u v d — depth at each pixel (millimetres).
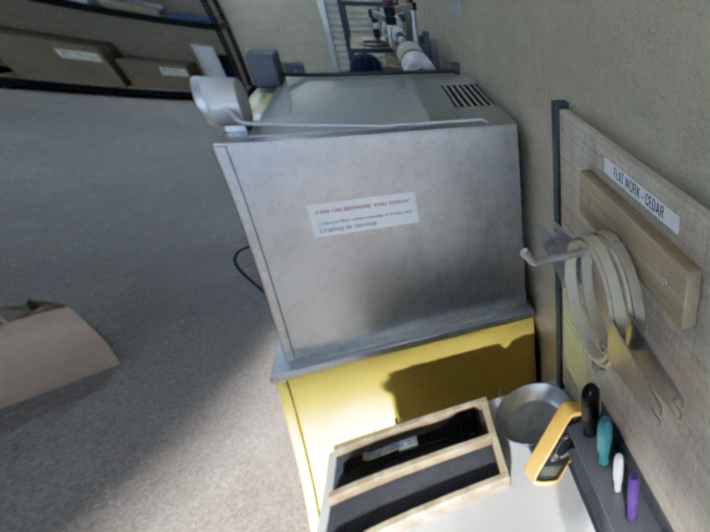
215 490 1798
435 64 2221
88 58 5605
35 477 1944
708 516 566
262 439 1939
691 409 563
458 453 911
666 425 630
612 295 563
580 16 784
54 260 3008
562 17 856
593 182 687
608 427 737
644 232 562
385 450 897
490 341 1305
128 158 4287
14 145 4364
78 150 4365
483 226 1203
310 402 1147
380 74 1498
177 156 4392
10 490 1924
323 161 992
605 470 765
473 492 839
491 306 1304
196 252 3070
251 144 931
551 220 1116
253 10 6147
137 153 4393
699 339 523
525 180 1278
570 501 858
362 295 1137
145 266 2941
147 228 3310
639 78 640
